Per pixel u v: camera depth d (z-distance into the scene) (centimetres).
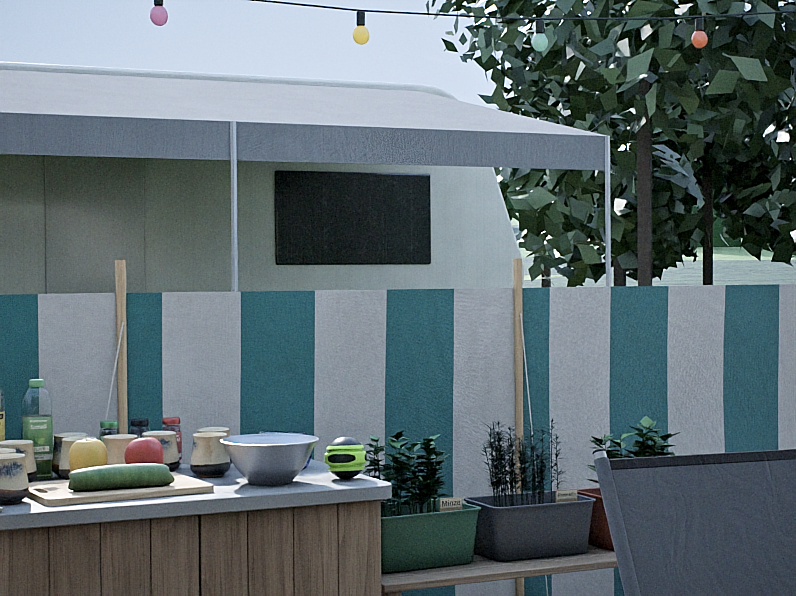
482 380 394.6
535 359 401.6
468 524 334.8
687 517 250.3
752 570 249.3
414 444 339.7
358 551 298.7
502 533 337.5
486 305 394.3
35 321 342.5
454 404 391.3
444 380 389.6
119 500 280.3
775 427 438.0
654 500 250.0
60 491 283.3
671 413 422.2
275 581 291.0
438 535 331.3
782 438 439.1
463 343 391.6
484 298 393.9
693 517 250.7
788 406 439.9
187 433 359.7
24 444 299.0
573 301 406.6
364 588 299.4
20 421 341.7
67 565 273.3
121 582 277.7
